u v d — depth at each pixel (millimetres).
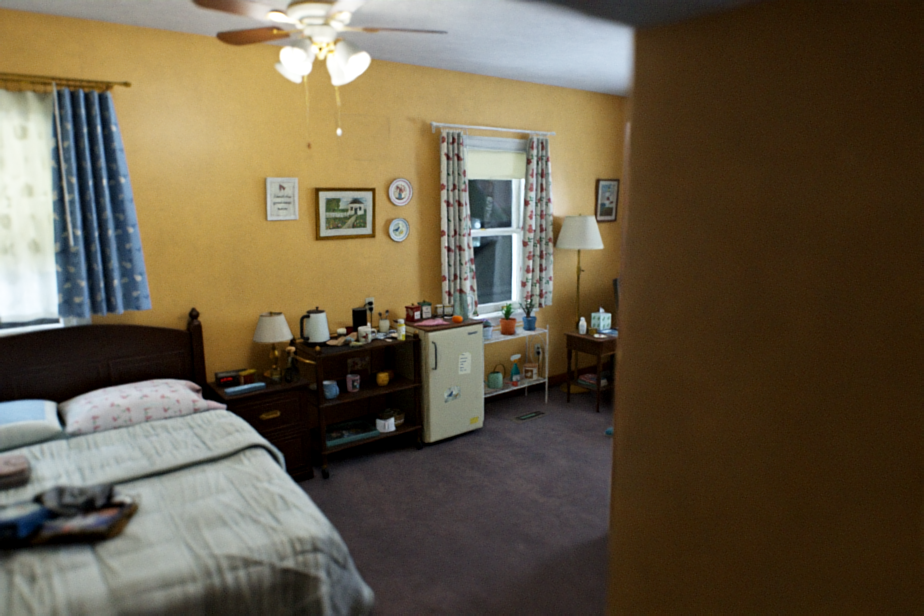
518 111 4890
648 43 1209
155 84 3290
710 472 1210
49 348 3107
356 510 3353
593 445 4207
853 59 927
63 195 2989
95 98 2950
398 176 4299
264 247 3786
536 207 5022
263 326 3640
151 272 3410
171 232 3445
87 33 3066
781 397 1079
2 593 1682
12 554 1867
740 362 1134
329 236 4028
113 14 2989
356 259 4188
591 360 5881
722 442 1182
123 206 3110
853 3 917
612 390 5398
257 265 3774
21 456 2387
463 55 3987
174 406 3076
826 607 1055
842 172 959
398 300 4443
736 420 1153
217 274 3634
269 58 3642
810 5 966
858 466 989
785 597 1113
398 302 4445
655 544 1339
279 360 3948
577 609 2526
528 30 3394
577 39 3594
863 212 942
